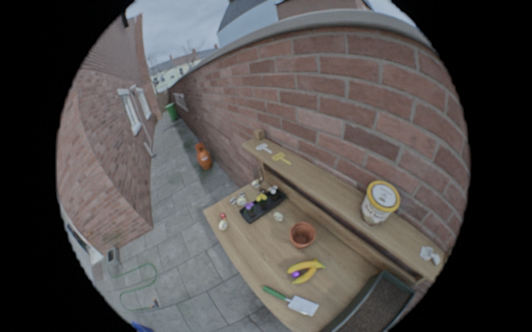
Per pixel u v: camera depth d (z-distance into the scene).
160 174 2.853
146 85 6.292
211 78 1.191
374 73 0.274
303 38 0.379
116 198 1.196
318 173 0.598
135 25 3.159
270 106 0.738
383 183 0.361
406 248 0.254
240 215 0.866
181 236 1.638
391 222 0.348
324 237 0.675
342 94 0.400
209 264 1.338
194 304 0.931
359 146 0.440
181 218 1.879
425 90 0.161
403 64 0.182
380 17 0.123
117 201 1.216
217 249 1.490
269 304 0.447
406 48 0.140
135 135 2.717
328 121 0.502
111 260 1.068
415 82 0.179
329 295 0.430
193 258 1.393
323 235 0.685
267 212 0.861
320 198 0.498
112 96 1.562
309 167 0.636
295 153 0.760
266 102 0.748
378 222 0.335
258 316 0.857
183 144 3.890
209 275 1.230
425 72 0.130
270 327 0.746
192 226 1.764
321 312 0.371
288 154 0.733
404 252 0.248
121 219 1.304
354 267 0.503
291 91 0.574
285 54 0.484
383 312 0.199
